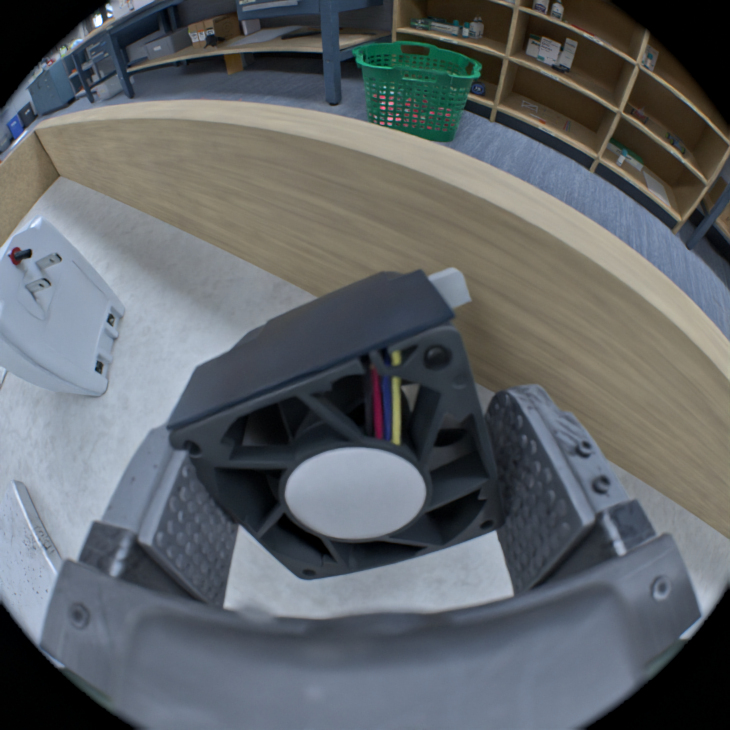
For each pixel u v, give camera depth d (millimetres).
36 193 243
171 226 200
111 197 223
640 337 74
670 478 111
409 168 80
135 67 1331
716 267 912
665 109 686
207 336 166
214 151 111
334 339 60
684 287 836
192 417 59
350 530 73
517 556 67
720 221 704
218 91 1369
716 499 90
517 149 1076
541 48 815
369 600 118
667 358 71
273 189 116
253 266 183
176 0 724
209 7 1220
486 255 90
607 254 69
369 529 73
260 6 744
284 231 138
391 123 1049
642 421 99
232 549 78
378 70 799
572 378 110
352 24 1211
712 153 551
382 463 64
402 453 63
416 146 83
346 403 75
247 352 72
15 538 96
